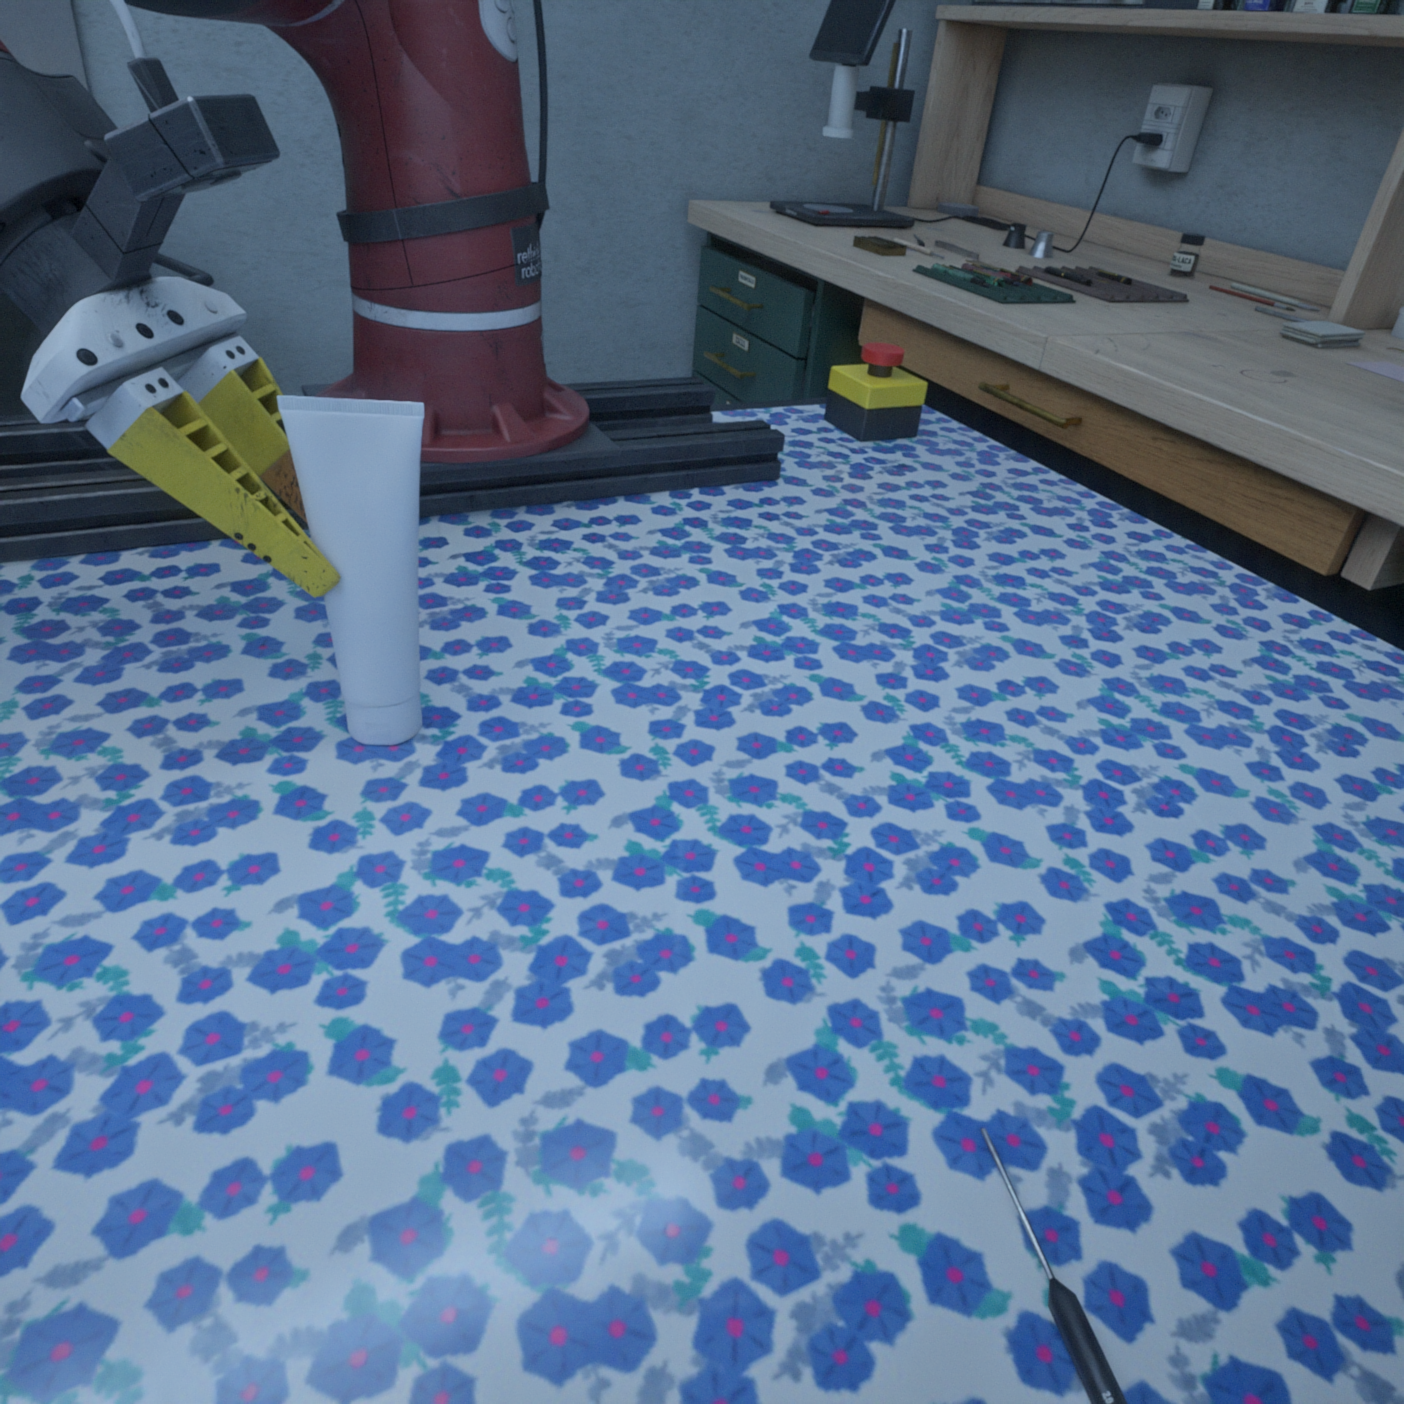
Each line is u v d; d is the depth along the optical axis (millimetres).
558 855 439
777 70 1856
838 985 390
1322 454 868
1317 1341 291
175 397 407
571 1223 303
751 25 1795
